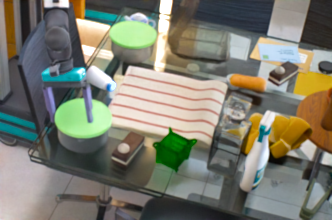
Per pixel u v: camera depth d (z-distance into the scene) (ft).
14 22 10.630
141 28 7.647
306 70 7.501
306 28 8.733
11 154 9.647
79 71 5.959
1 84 9.072
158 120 6.661
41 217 8.639
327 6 8.557
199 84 7.186
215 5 9.060
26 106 9.232
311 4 8.565
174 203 6.946
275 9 13.541
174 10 9.171
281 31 12.805
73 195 8.795
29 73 6.991
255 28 8.921
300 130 6.306
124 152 6.055
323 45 8.817
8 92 9.375
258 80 7.026
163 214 6.811
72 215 8.687
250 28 8.967
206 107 6.759
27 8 9.521
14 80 9.740
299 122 6.321
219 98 6.915
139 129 6.530
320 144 6.259
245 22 8.977
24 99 9.364
